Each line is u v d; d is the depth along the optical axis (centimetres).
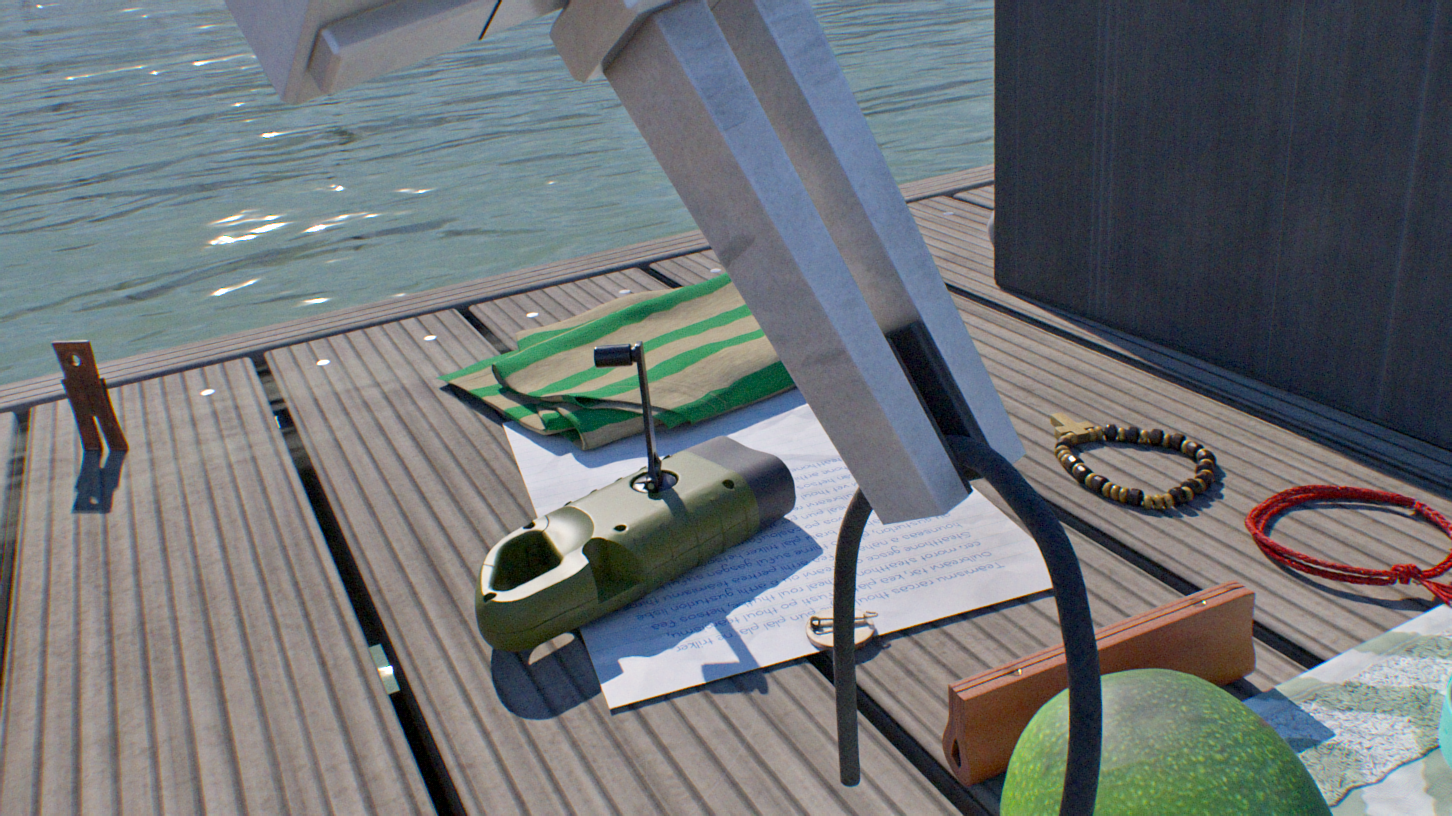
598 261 82.1
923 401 21.6
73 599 46.8
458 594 44.7
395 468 55.1
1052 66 61.4
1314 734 33.3
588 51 21.4
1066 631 19.1
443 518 50.3
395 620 43.5
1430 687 34.6
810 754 35.0
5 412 66.6
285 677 40.8
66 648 43.6
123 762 37.4
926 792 33.2
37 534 52.2
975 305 67.9
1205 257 56.0
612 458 53.7
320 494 56.5
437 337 71.0
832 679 39.8
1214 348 57.0
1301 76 49.1
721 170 21.1
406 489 53.0
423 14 18.9
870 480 22.6
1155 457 49.6
